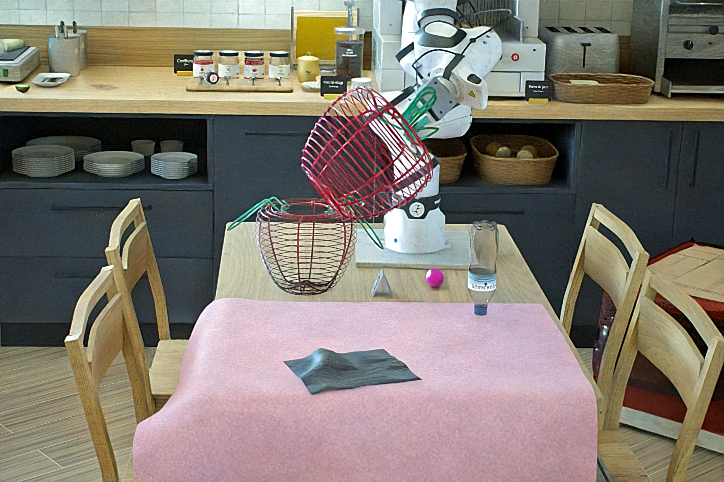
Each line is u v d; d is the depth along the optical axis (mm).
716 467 3945
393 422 2455
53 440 4005
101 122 5084
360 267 3236
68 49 4794
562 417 2477
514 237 4678
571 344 2768
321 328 2809
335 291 3057
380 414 2455
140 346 3115
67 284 4631
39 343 4738
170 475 2426
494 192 4627
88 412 2536
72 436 4035
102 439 2552
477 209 4641
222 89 4614
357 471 2454
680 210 4686
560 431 2474
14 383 4415
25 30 5024
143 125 5096
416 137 2562
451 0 2975
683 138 4612
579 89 4556
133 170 4618
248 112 4475
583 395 2496
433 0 2968
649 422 4121
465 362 2642
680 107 4562
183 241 4611
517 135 4996
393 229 3327
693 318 2747
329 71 4979
